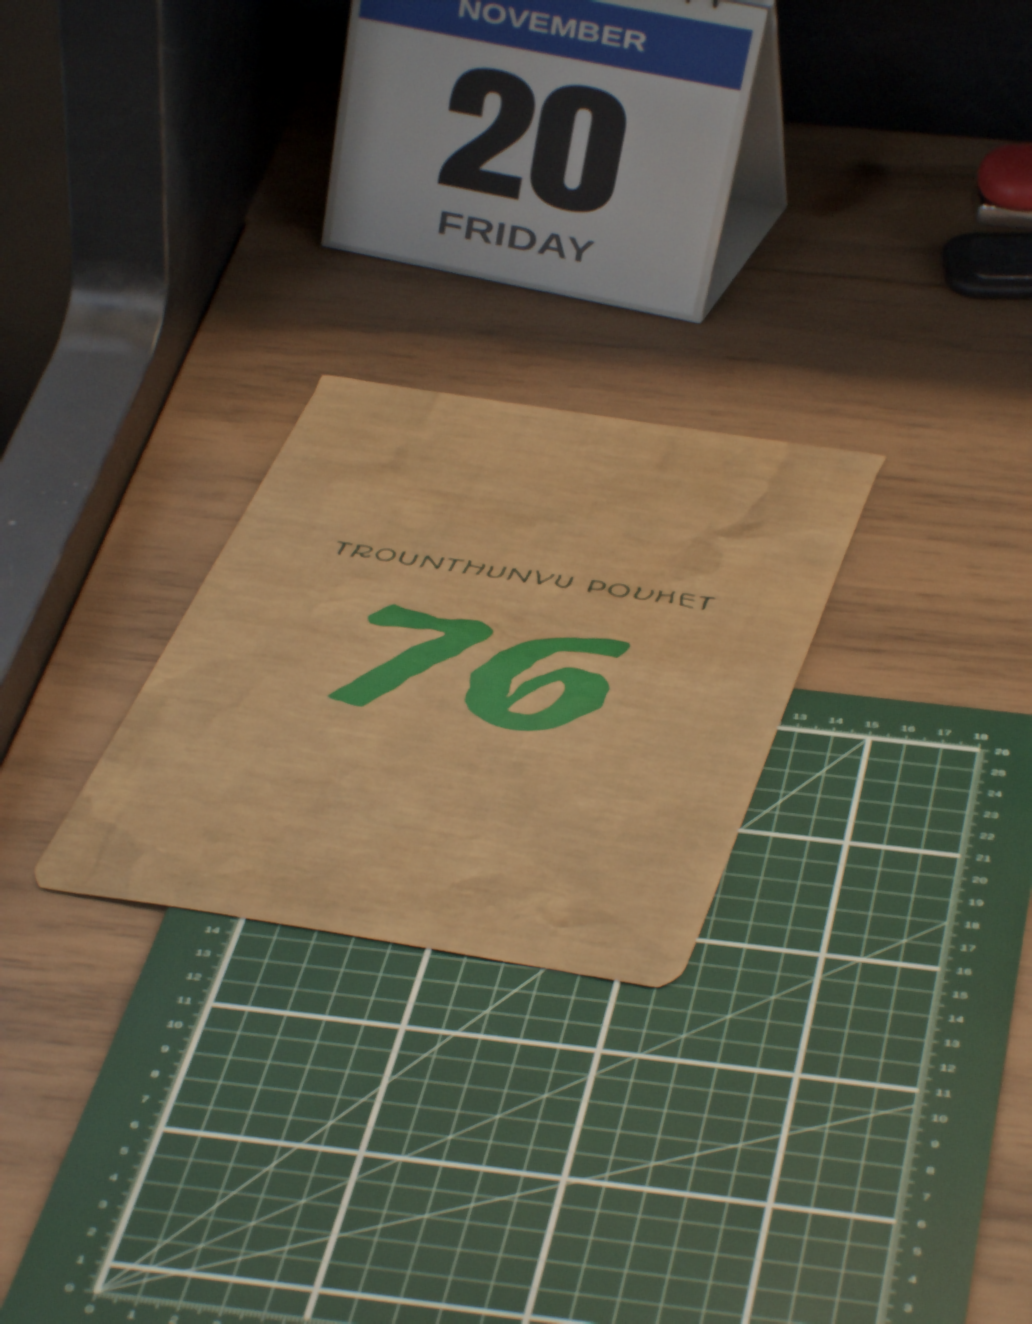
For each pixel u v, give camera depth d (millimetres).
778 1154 939
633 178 1188
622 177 1189
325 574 1111
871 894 1010
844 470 1153
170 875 1010
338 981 982
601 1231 919
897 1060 964
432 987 981
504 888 1008
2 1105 951
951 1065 963
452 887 1008
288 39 1275
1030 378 1193
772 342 1206
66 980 984
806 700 1070
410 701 1065
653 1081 957
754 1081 958
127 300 1157
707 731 1057
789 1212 925
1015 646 1093
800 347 1204
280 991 979
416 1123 945
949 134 1297
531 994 980
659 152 1180
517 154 1197
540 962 987
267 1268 909
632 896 1006
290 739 1052
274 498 1139
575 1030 970
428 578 1111
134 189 1131
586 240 1207
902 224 1257
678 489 1145
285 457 1154
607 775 1043
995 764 1050
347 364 1194
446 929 995
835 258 1242
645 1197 928
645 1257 913
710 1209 925
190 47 1129
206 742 1052
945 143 1295
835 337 1208
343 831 1024
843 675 1082
